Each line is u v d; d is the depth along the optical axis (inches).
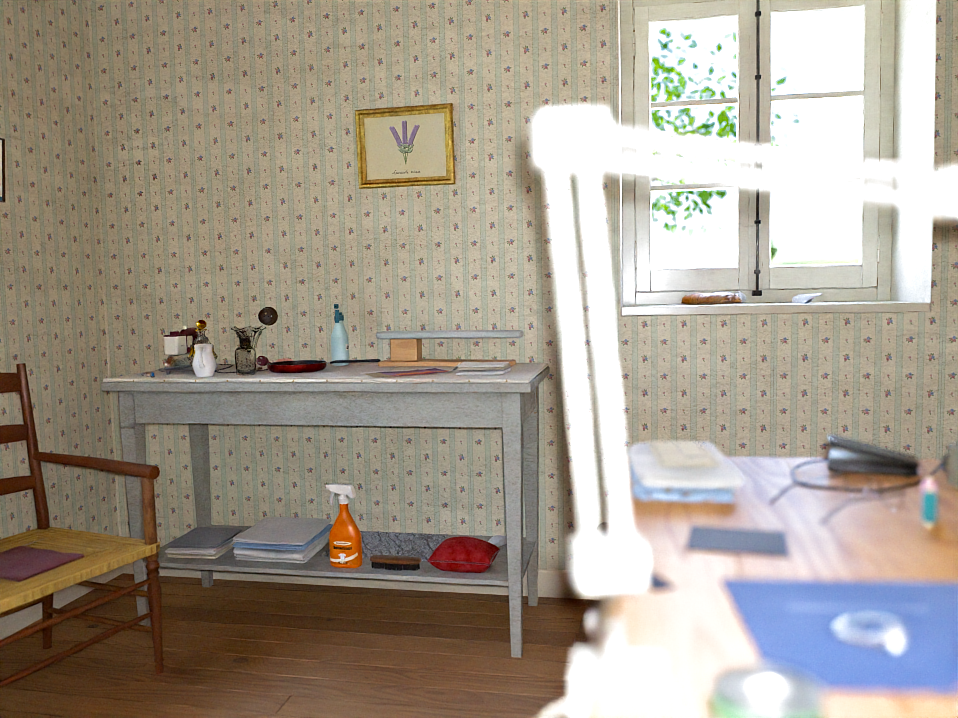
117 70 116.90
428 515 113.79
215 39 113.51
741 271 117.04
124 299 120.05
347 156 111.30
